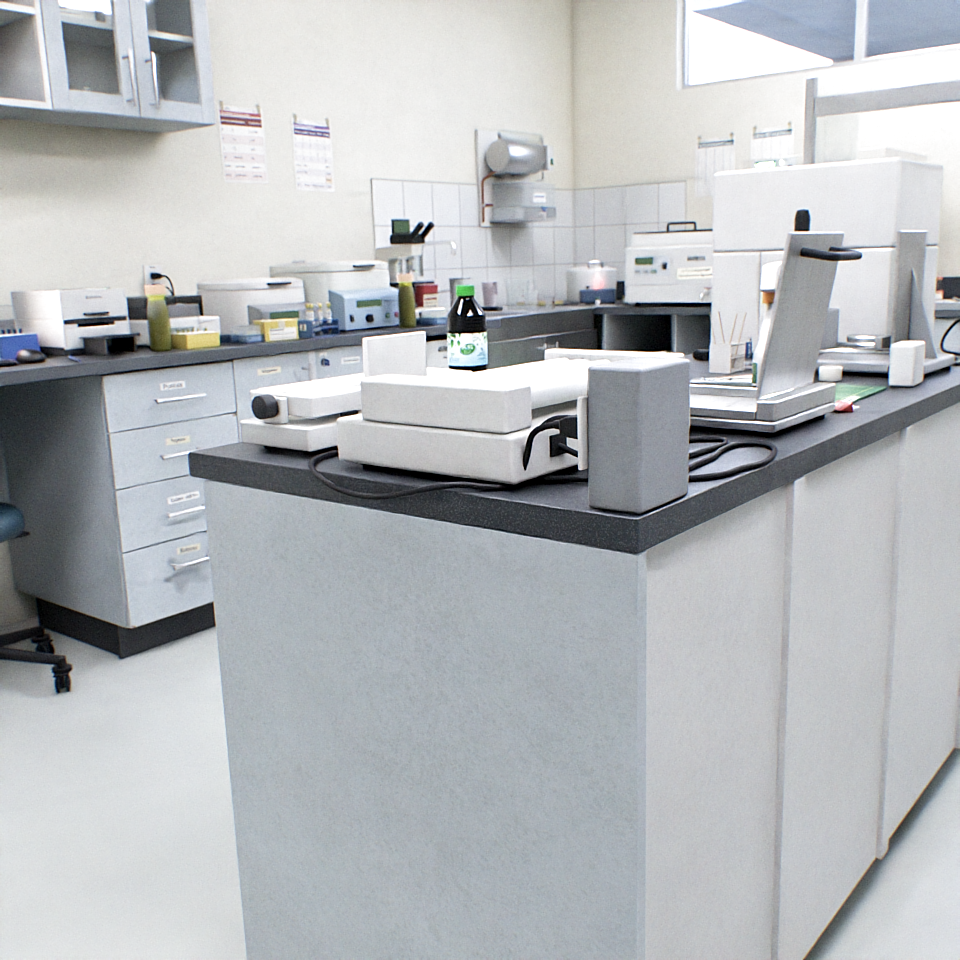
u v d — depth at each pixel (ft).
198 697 9.171
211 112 11.475
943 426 5.930
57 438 10.079
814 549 4.498
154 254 12.154
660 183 17.624
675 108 17.212
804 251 4.361
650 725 3.458
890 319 7.137
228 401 10.508
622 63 17.657
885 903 5.991
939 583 6.259
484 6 16.274
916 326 6.457
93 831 7.033
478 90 16.387
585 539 3.302
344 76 14.157
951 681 6.790
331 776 4.366
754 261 7.664
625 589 3.242
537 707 3.567
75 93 10.218
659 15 17.078
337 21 13.949
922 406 5.437
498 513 3.510
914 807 7.003
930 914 5.879
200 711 8.880
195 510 10.165
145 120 11.018
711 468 3.863
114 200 11.675
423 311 13.439
